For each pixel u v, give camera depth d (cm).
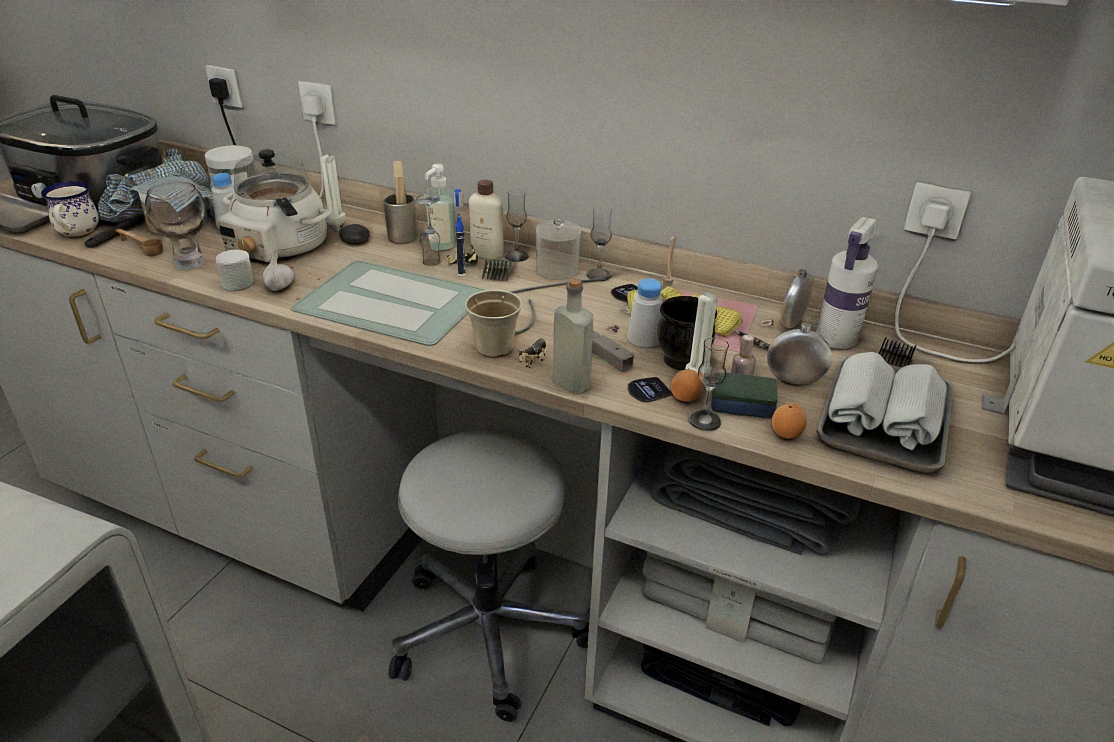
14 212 182.6
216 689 186.2
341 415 173.3
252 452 176.9
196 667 190.8
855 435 122.9
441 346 141.7
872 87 132.6
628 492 153.6
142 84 200.3
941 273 142.8
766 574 137.8
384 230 179.1
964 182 133.9
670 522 147.4
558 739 177.7
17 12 206.0
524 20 151.5
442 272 163.7
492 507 162.8
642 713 170.0
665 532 145.3
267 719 180.4
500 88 160.5
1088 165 125.4
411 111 171.7
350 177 187.6
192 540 208.5
